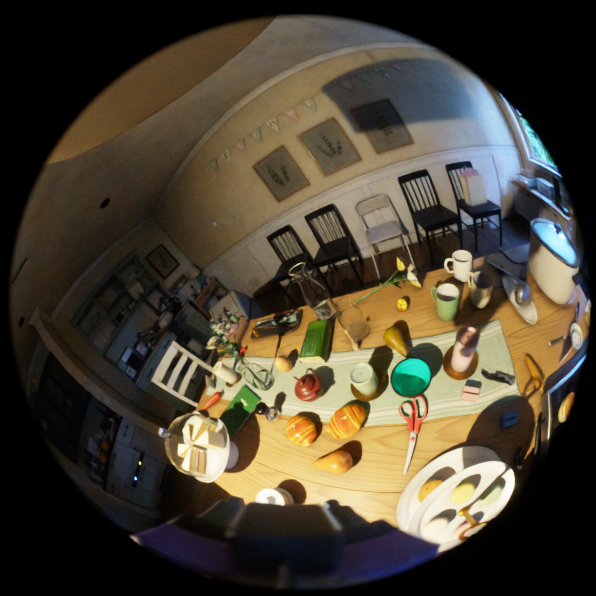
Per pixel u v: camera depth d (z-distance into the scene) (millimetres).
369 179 1578
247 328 1135
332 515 58
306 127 1299
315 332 706
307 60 559
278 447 471
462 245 1425
